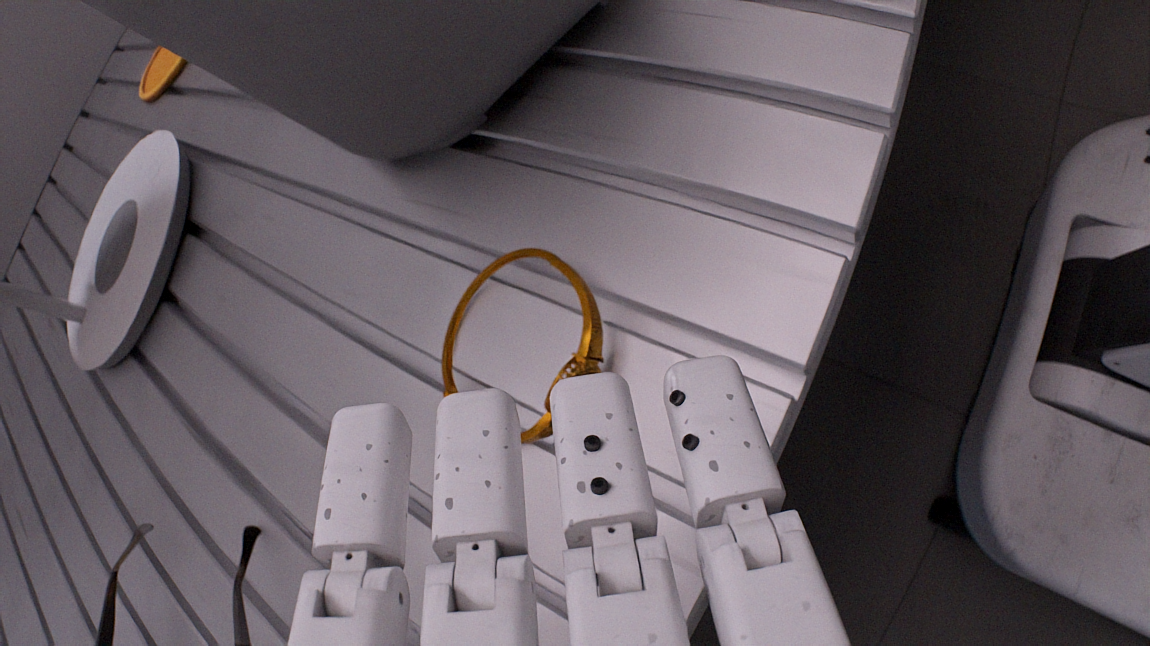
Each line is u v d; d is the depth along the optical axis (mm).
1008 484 462
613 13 246
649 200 215
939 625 735
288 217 305
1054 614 666
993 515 467
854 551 829
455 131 247
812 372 188
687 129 216
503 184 245
